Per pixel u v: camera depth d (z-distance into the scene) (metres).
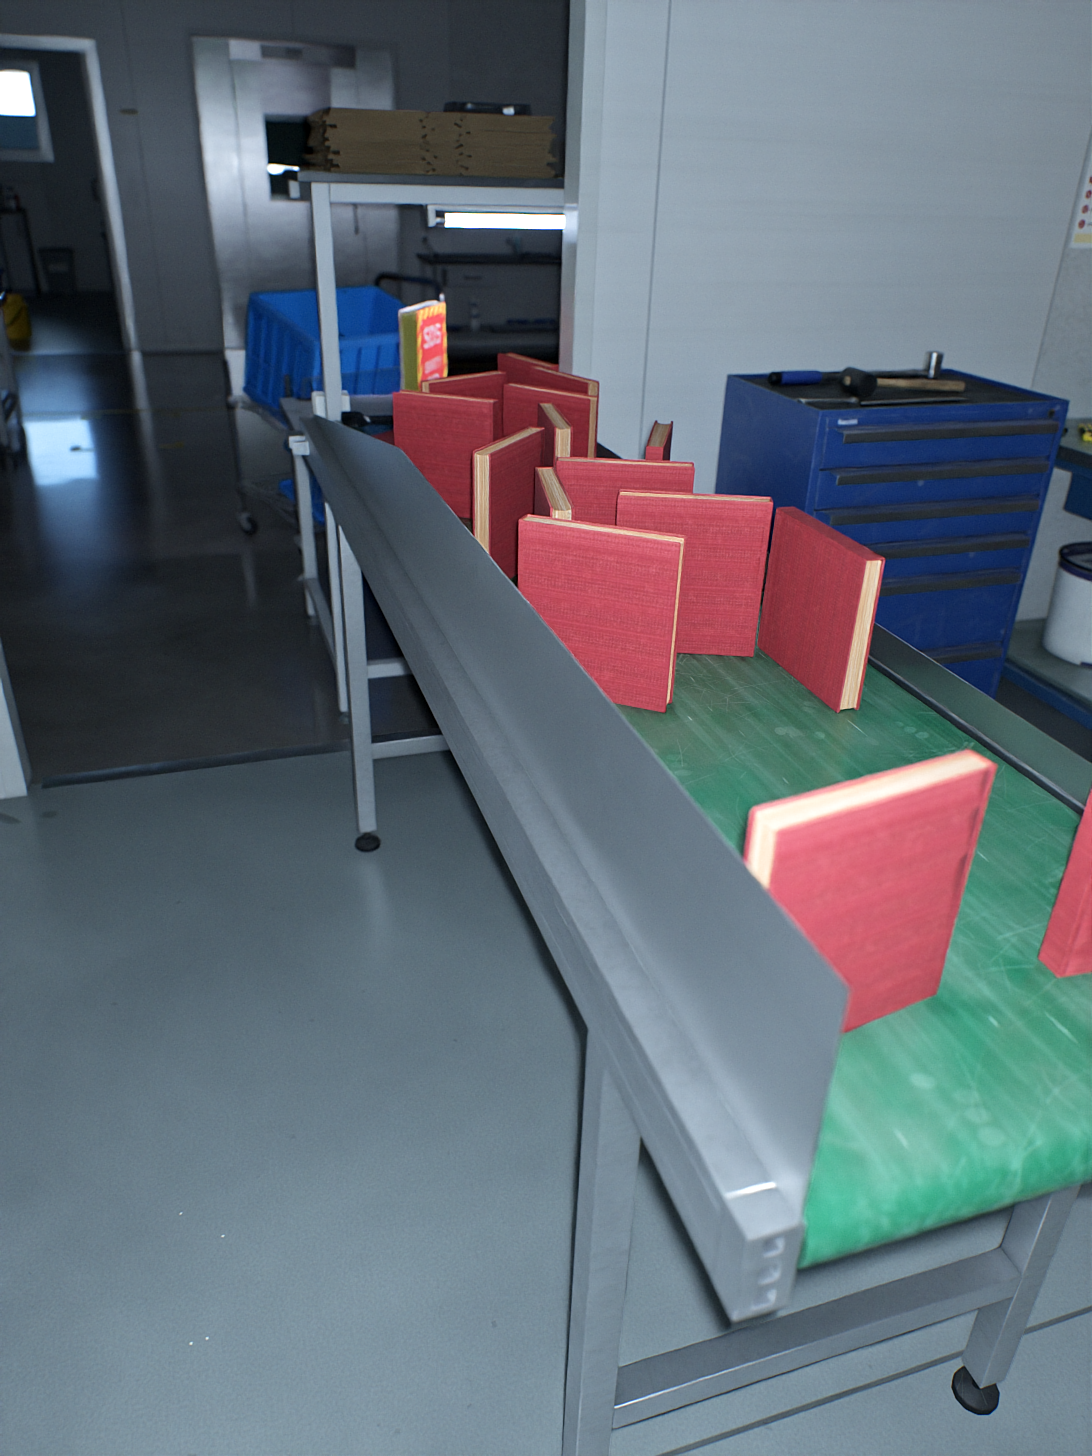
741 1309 0.665
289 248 8.713
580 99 2.334
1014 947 0.887
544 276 9.344
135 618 3.682
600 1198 0.941
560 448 1.668
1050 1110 0.733
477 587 1.216
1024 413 2.496
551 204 2.580
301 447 2.481
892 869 0.729
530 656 1.043
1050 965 0.862
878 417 2.379
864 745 1.195
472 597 1.245
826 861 0.689
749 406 2.617
